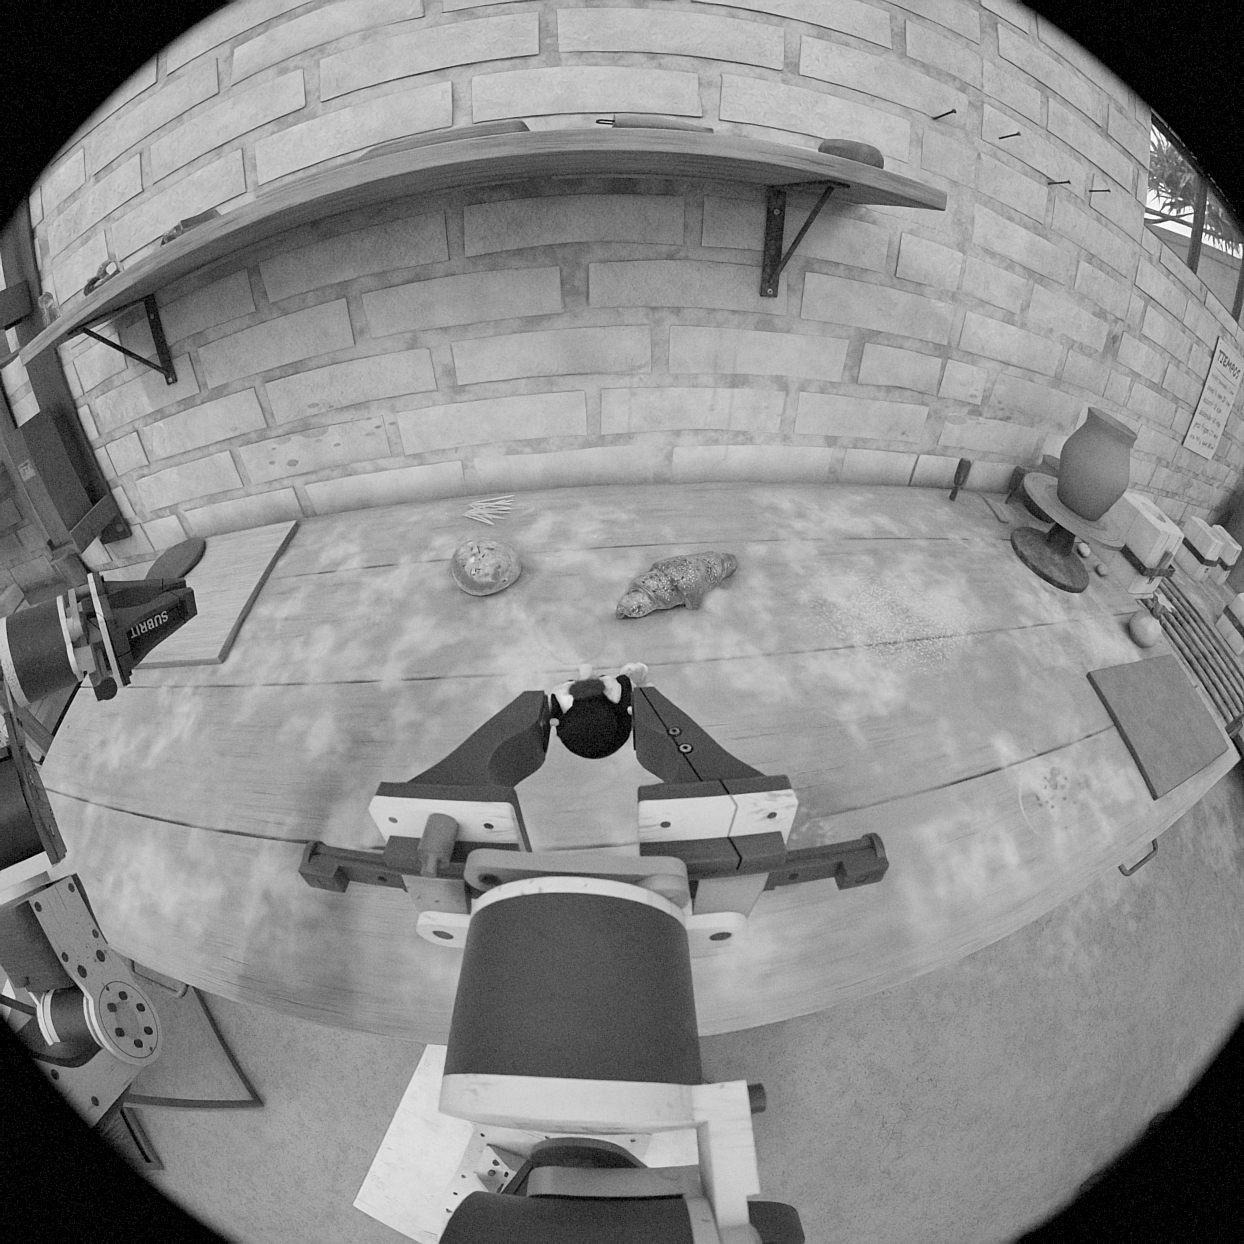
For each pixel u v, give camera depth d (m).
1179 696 0.406
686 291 0.555
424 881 0.120
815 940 0.297
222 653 0.483
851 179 0.305
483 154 0.280
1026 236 0.442
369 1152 0.548
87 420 0.474
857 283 0.543
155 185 0.271
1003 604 0.558
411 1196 0.297
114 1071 0.075
